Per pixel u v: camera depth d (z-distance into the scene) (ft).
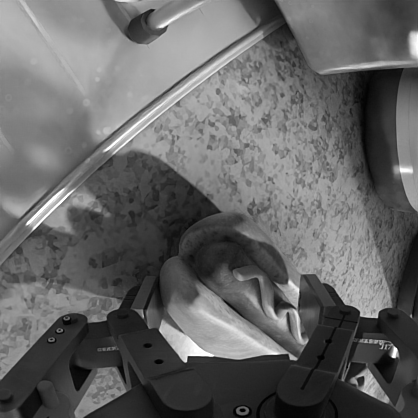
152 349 0.316
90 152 0.491
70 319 0.385
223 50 0.600
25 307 0.464
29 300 0.467
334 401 0.257
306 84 0.752
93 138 0.490
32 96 0.428
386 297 1.138
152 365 0.291
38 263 0.472
